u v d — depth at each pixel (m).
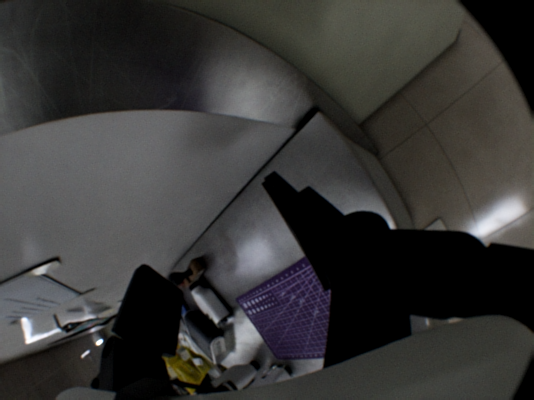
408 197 0.585
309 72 0.263
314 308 0.191
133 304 0.069
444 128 0.336
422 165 0.485
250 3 0.109
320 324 0.190
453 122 0.289
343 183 0.133
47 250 0.110
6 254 0.076
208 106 0.083
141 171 0.107
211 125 0.101
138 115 0.069
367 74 0.301
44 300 0.186
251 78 0.075
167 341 0.072
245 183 0.226
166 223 0.213
